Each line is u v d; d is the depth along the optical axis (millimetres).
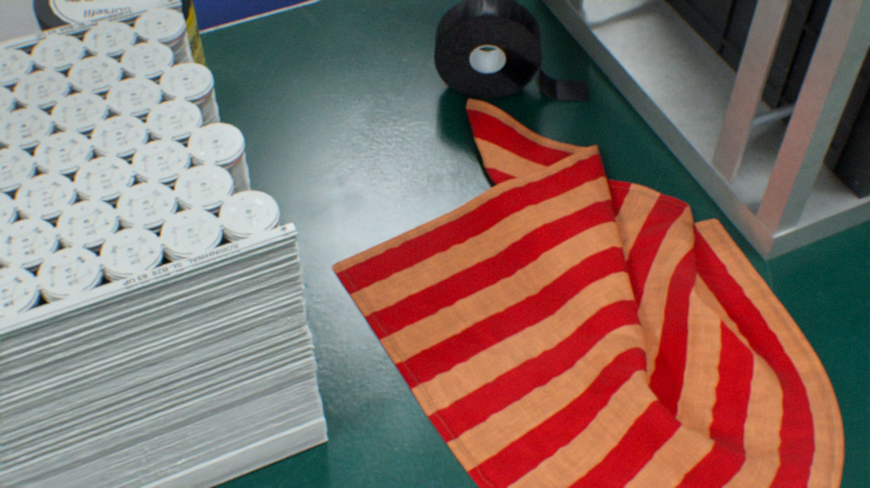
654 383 693
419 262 758
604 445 657
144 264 496
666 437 639
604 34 884
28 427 527
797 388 690
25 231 509
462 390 689
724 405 680
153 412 564
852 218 773
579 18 899
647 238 763
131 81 578
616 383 662
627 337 686
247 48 909
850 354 710
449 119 854
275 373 586
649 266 745
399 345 712
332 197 799
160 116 560
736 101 733
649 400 644
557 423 673
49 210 517
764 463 643
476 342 714
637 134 844
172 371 546
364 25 930
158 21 611
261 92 874
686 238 754
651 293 730
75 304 482
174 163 538
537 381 694
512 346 712
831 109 658
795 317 730
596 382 675
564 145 834
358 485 647
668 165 822
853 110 733
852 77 642
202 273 503
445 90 876
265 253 513
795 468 652
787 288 746
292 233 510
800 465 654
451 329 720
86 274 492
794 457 658
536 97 871
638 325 701
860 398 688
